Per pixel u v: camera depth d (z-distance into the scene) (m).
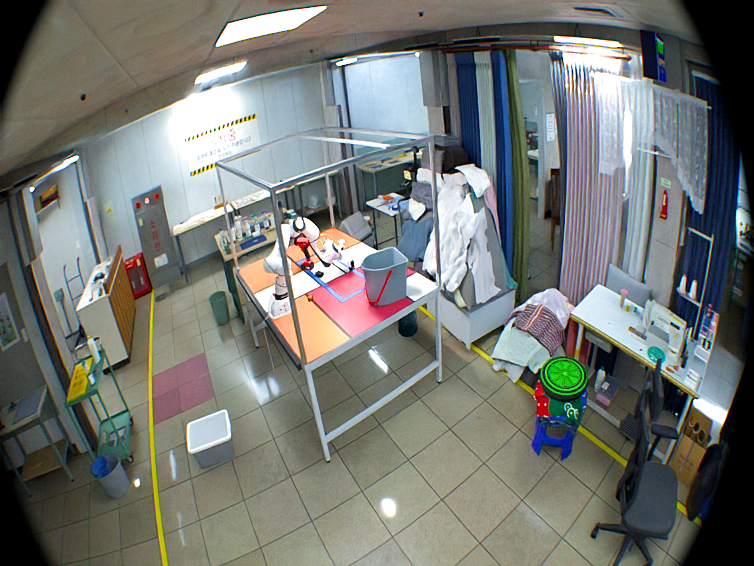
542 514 2.116
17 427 2.065
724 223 1.532
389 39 3.474
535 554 1.890
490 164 3.892
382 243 6.228
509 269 4.086
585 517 1.960
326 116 7.263
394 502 2.497
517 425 2.836
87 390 2.555
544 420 2.348
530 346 3.082
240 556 2.199
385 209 5.086
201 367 4.133
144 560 2.056
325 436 2.822
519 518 2.153
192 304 5.497
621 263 4.531
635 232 2.519
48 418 2.684
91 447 2.948
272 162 7.074
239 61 2.814
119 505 2.466
